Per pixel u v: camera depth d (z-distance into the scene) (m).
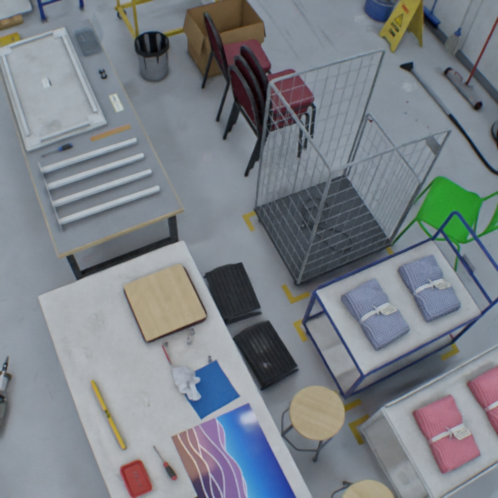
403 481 3.348
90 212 3.602
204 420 2.861
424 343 3.275
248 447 2.802
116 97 4.150
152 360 3.001
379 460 3.416
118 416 2.846
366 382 3.652
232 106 4.471
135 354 3.012
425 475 2.904
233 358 3.029
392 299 3.404
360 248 4.135
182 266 3.217
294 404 3.161
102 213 3.660
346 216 4.262
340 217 4.256
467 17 5.069
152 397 2.905
